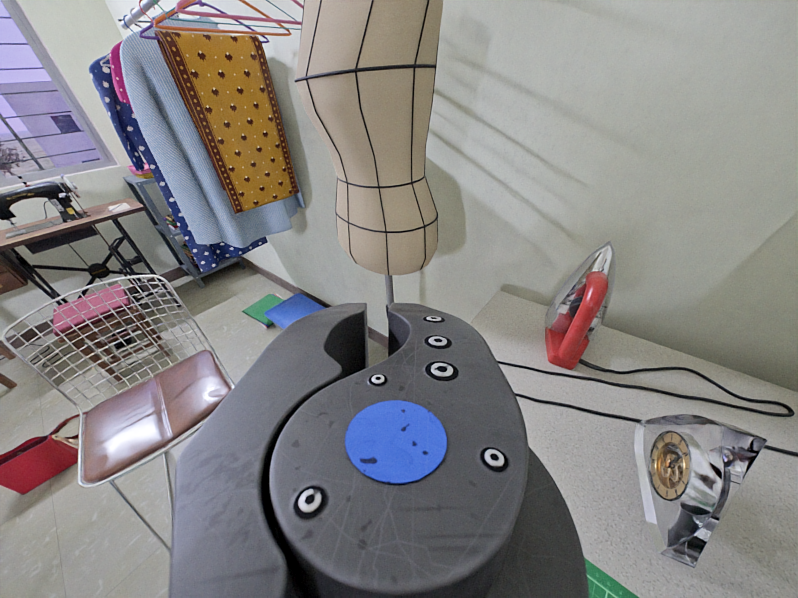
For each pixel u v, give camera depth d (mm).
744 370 615
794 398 481
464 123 722
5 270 1426
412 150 542
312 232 1518
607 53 498
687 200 533
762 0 375
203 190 1055
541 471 56
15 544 996
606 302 526
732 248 527
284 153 1111
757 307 547
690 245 565
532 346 621
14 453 1097
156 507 1070
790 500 368
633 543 348
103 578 909
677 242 576
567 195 660
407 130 504
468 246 918
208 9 1105
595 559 339
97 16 1642
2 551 981
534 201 714
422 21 399
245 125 966
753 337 575
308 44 476
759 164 454
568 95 564
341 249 1422
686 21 426
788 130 418
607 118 545
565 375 550
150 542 982
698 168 502
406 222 604
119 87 892
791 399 480
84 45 1647
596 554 343
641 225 600
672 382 525
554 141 620
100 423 839
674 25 435
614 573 328
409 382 62
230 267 2618
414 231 615
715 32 414
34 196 1514
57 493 1130
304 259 1759
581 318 485
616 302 716
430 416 52
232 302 2153
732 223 510
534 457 59
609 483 403
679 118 485
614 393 516
